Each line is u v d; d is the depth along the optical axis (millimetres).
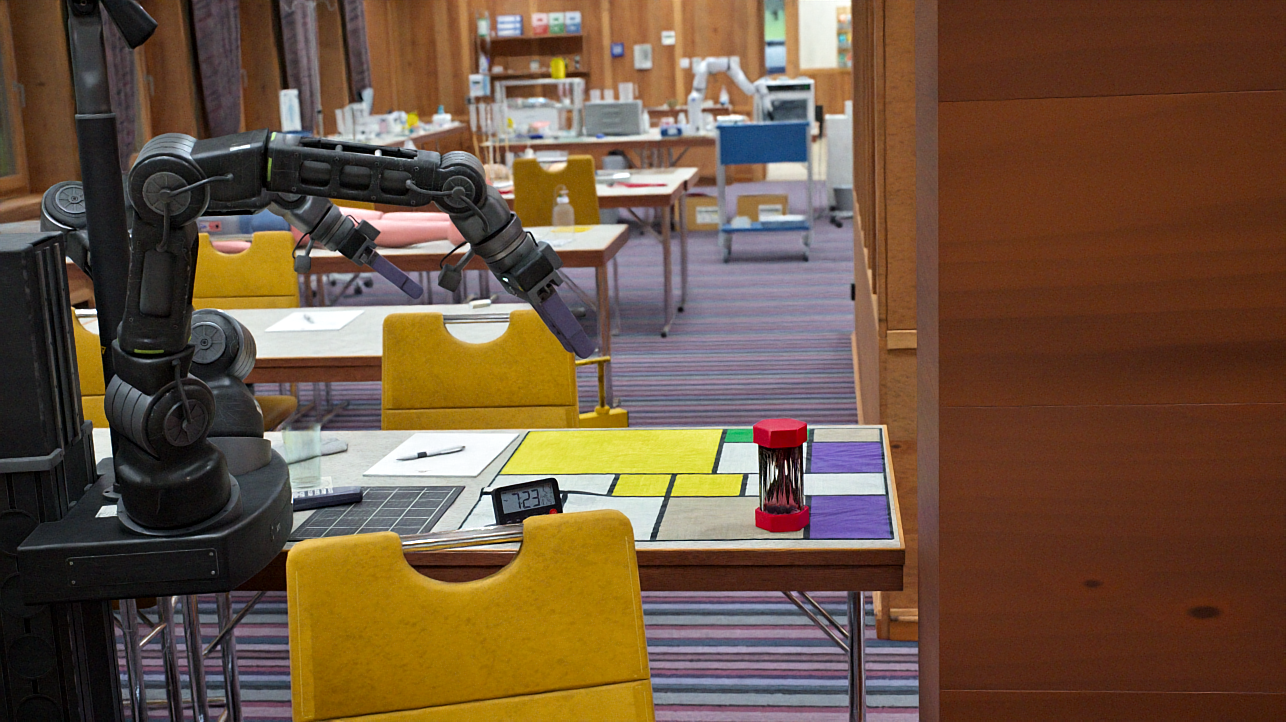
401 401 3232
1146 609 1859
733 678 3731
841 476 2694
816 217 13023
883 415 3820
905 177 3699
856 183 6589
